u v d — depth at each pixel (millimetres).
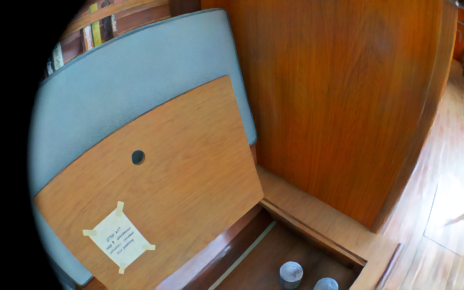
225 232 840
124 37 331
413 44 298
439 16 228
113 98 351
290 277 679
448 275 702
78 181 298
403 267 792
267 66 558
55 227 253
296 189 741
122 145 363
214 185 558
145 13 567
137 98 398
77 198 298
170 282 659
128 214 395
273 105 624
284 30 461
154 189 436
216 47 515
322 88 490
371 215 590
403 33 299
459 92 2444
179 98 434
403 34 300
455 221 923
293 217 667
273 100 613
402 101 377
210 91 486
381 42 339
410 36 293
